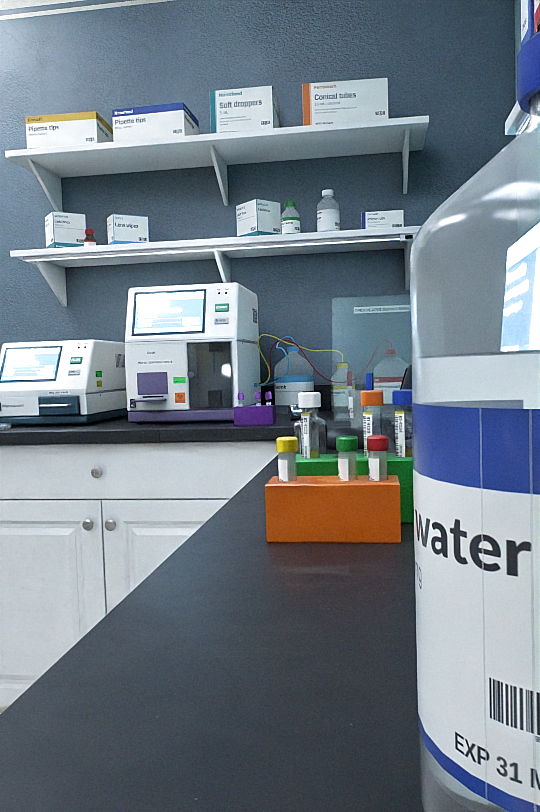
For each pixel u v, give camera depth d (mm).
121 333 2487
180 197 2427
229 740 273
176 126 2190
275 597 443
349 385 2033
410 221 2318
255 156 2308
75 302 2505
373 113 2102
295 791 239
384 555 534
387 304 2344
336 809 229
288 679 326
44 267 2341
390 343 2231
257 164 2382
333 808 229
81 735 281
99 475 1844
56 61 2465
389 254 2334
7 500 1916
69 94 2465
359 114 2106
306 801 233
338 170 2343
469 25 2256
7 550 1923
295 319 2392
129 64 2427
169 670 339
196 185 2417
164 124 2197
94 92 2451
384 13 2293
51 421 2034
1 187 2522
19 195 2514
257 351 2273
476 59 2259
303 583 470
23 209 2515
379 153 2320
